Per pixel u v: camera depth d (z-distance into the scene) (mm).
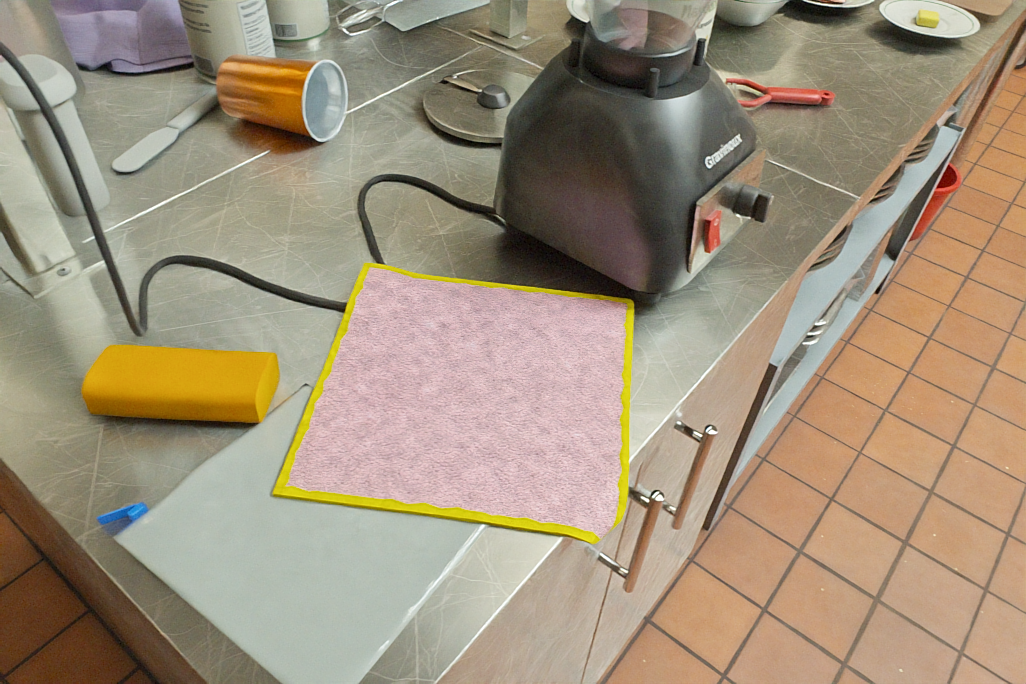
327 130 906
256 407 580
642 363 667
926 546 1577
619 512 567
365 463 575
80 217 777
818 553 1556
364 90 983
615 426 612
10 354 644
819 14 1212
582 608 836
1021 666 1410
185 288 710
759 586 1500
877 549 1568
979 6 1231
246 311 692
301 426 597
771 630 1438
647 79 633
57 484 559
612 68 642
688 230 665
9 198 656
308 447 583
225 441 591
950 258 2253
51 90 688
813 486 1669
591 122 651
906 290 2143
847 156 919
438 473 572
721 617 1452
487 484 567
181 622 492
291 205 806
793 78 1055
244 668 473
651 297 714
